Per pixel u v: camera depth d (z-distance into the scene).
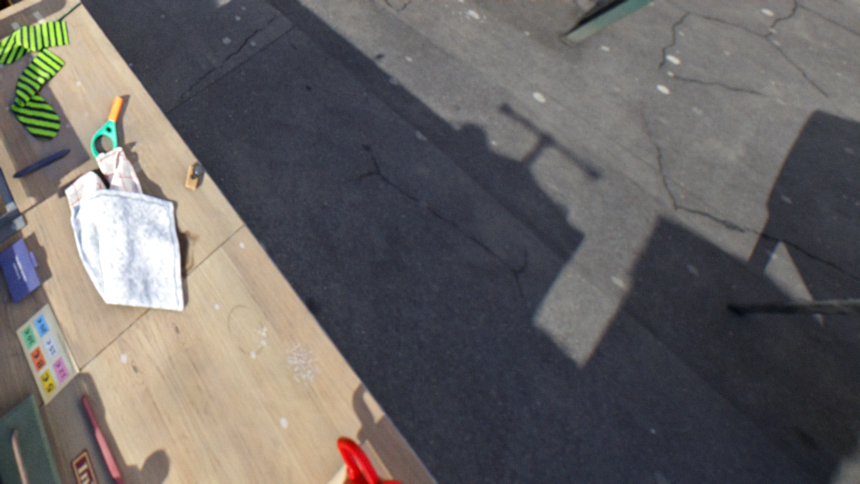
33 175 0.791
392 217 1.448
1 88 0.918
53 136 0.839
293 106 1.734
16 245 0.701
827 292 1.283
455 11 2.054
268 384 0.591
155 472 0.538
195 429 0.563
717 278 1.313
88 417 0.572
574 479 1.044
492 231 1.413
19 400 0.585
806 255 1.348
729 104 1.700
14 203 0.710
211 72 1.851
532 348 1.211
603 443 1.083
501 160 1.569
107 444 0.555
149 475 0.536
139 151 0.818
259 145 1.627
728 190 1.483
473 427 1.107
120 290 0.638
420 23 2.009
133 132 0.844
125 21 2.055
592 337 1.224
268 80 1.818
